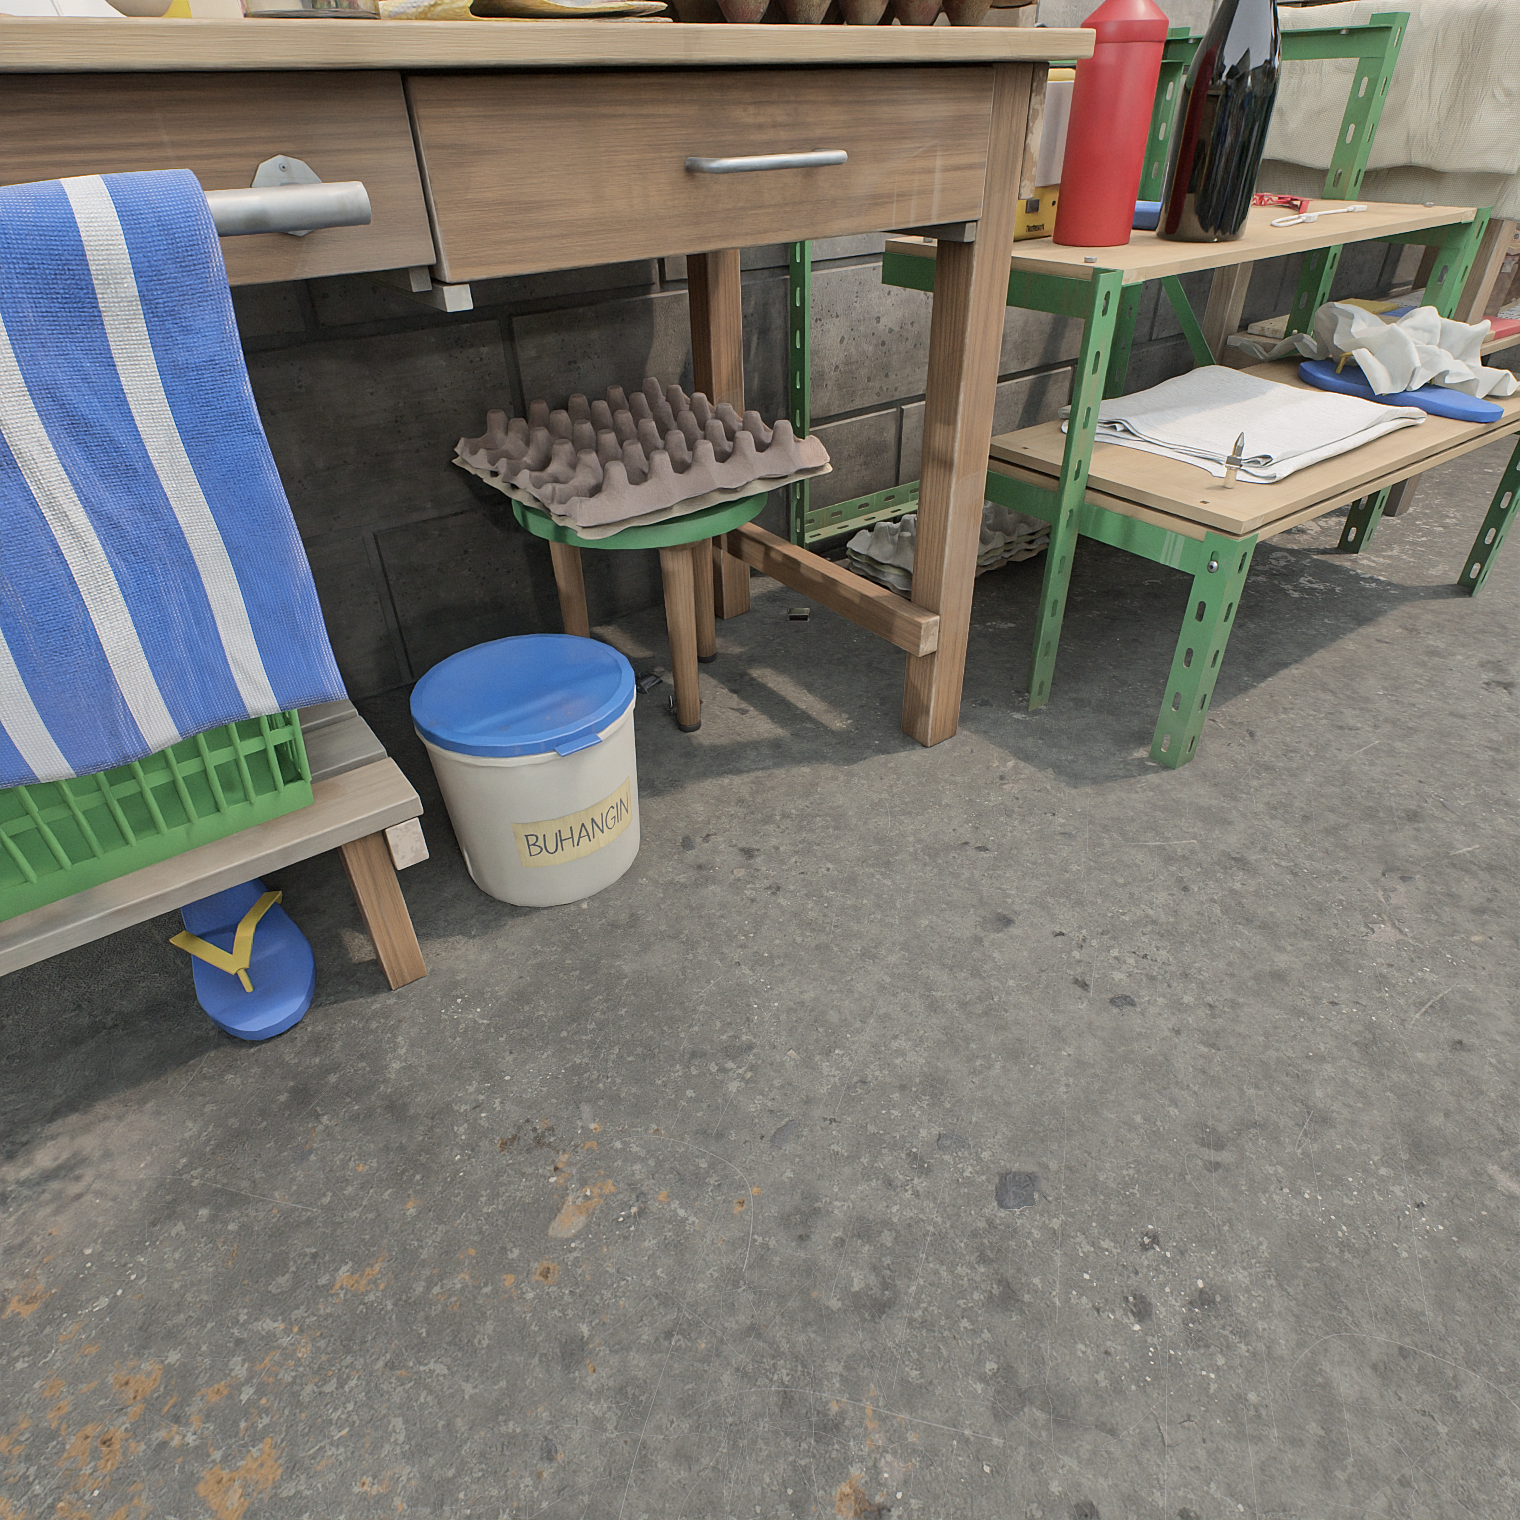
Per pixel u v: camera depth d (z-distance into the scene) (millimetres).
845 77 630
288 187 423
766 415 1305
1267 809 940
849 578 1025
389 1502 491
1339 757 1009
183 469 439
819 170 649
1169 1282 572
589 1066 710
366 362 987
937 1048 716
